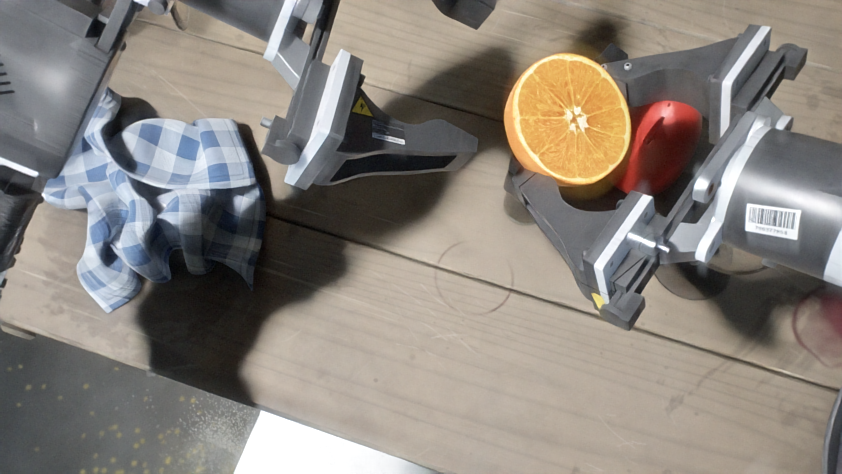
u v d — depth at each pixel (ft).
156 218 1.610
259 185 1.761
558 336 1.655
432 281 1.710
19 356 4.500
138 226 1.574
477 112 1.915
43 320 1.661
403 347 1.641
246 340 1.645
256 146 1.864
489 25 2.040
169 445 4.280
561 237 0.953
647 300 1.694
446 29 2.032
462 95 1.937
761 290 1.707
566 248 0.937
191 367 1.618
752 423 1.576
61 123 0.869
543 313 1.679
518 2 2.076
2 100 0.847
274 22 0.880
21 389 4.414
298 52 0.874
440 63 1.982
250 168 1.757
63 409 4.365
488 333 1.657
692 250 0.897
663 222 0.917
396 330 1.658
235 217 1.770
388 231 1.764
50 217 1.773
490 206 1.796
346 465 2.785
